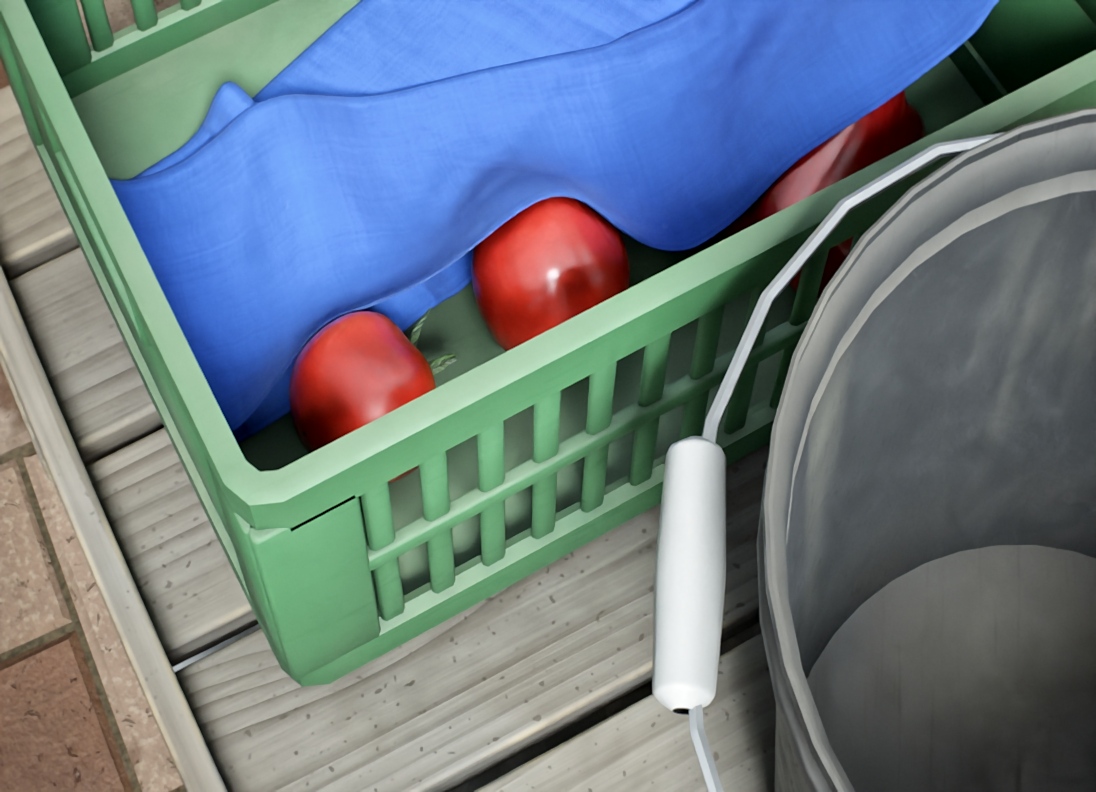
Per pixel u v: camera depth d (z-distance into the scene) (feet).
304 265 2.575
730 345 2.603
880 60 2.459
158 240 2.642
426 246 2.574
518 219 2.453
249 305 2.598
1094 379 2.198
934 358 2.062
